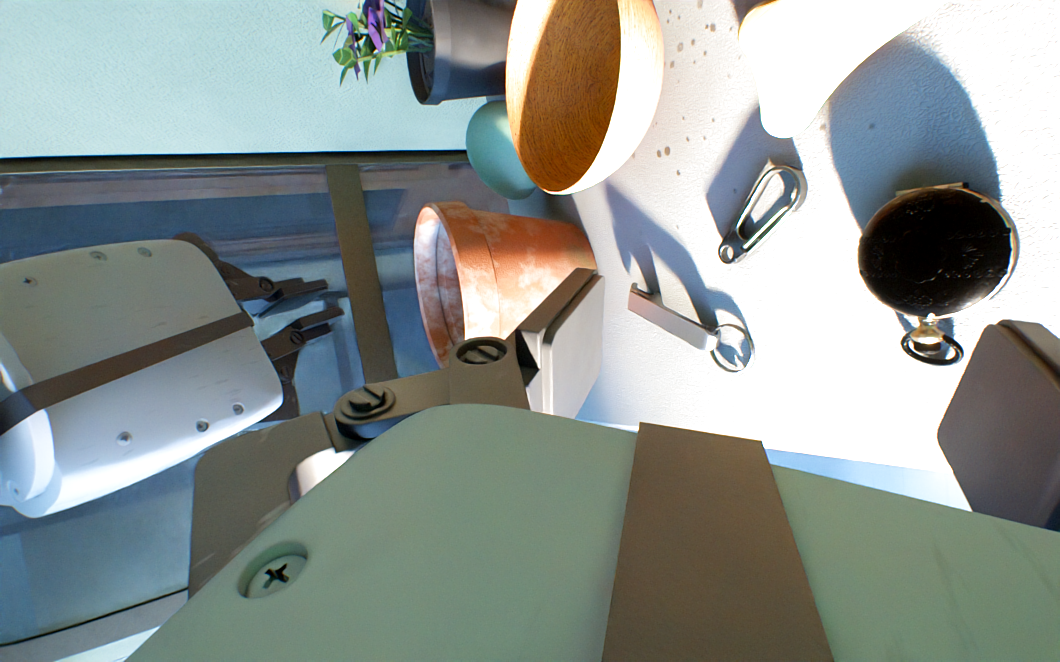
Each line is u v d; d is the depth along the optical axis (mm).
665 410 287
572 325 98
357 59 335
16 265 166
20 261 168
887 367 169
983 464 83
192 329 205
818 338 191
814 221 184
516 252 290
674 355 272
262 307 272
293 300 287
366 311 724
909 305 148
